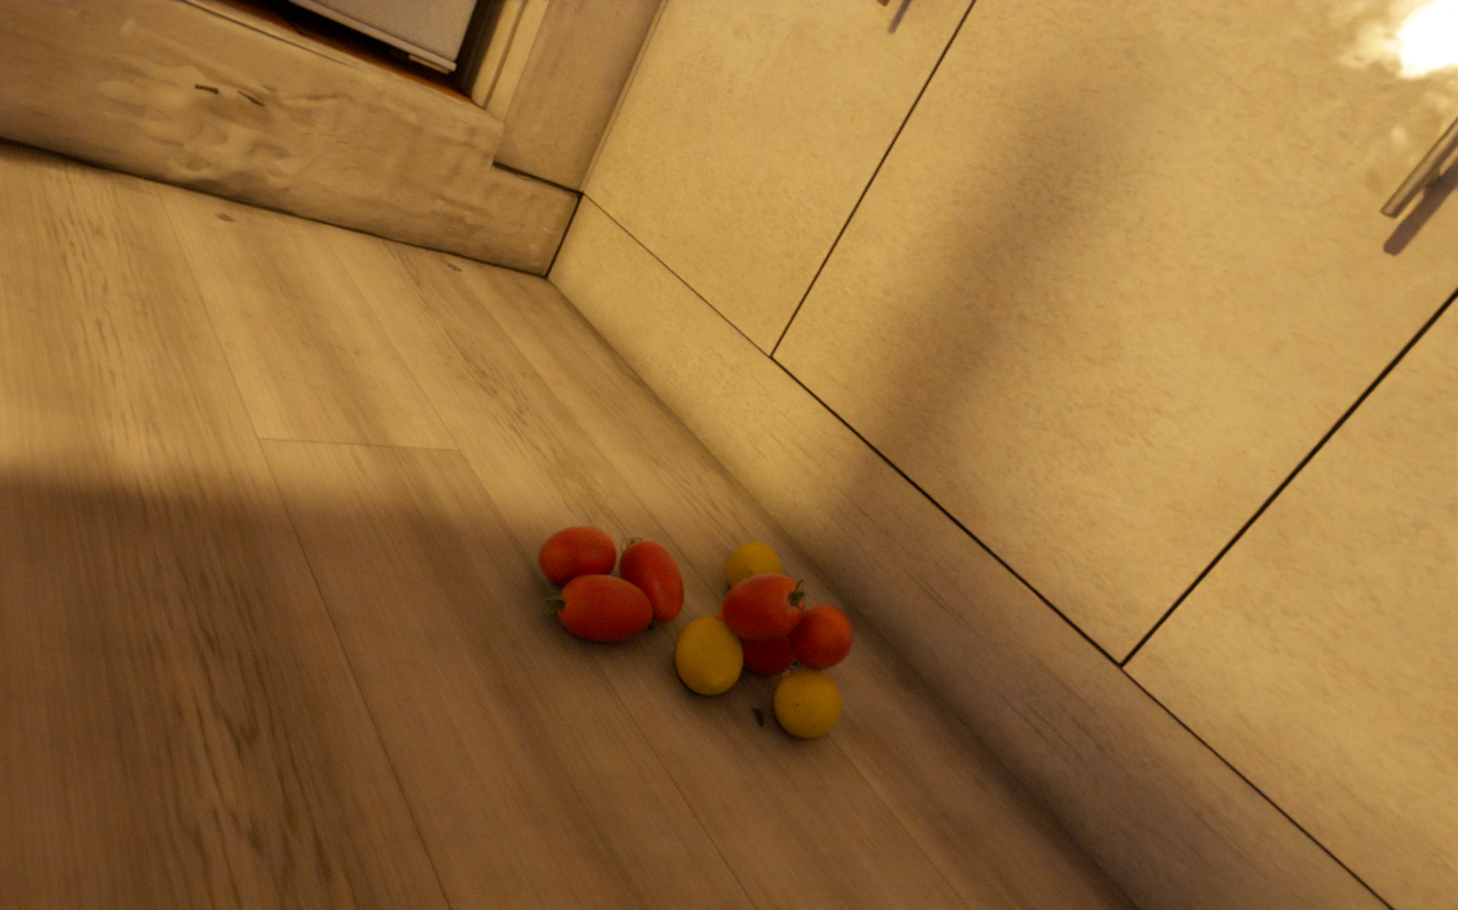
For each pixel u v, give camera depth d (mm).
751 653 671
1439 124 577
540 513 745
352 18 1028
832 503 919
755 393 1008
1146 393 696
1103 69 739
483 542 668
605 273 1224
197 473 574
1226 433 654
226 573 514
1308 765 603
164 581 486
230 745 422
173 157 925
